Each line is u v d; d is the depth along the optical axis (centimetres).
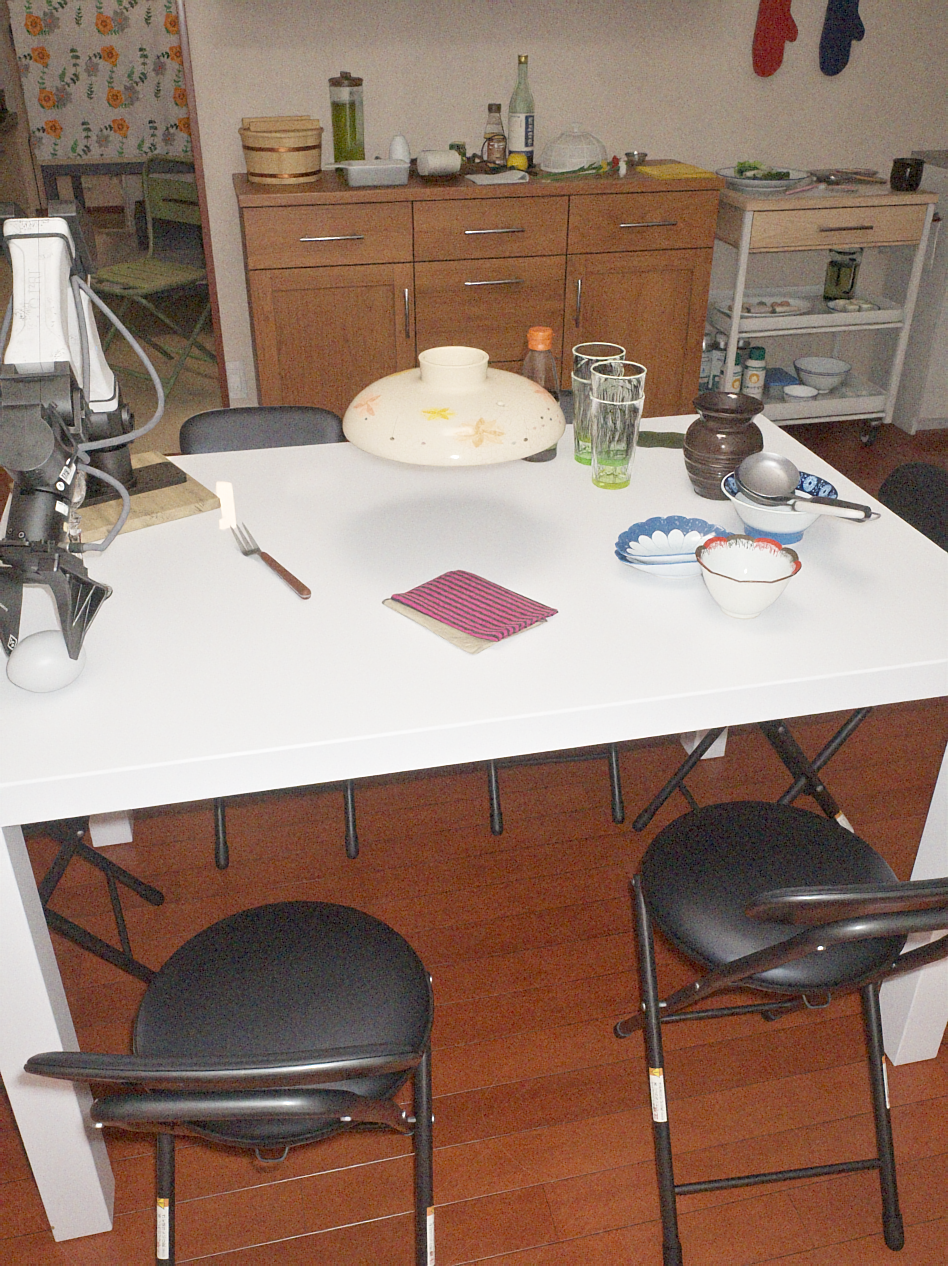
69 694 114.4
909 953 119.4
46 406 111.4
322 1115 78.7
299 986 112.8
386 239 298.3
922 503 170.3
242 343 343.3
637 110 335.3
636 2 320.3
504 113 327.2
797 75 340.8
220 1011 110.2
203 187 317.8
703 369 366.3
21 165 703.1
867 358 395.1
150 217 425.0
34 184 712.1
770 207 313.3
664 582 135.7
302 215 290.5
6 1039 117.0
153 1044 108.0
